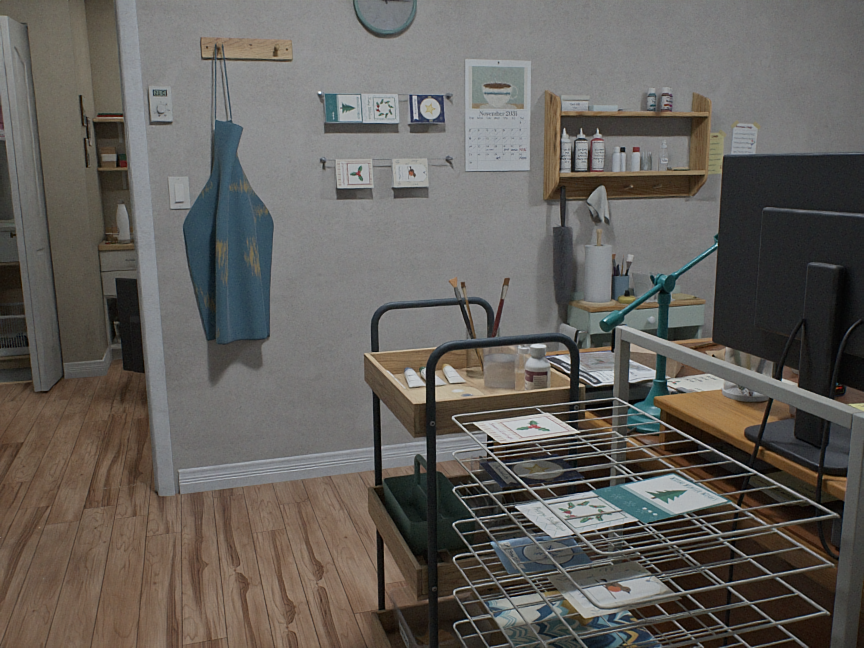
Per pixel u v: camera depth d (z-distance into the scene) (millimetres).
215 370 3048
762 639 1216
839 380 1116
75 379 4770
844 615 927
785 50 3526
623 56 3303
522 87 3194
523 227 3314
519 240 3319
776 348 1232
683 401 1387
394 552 1686
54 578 2463
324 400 3199
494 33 3125
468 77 3122
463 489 1979
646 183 3430
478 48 3117
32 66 4445
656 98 3383
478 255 3278
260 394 3117
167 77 2808
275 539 2702
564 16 3196
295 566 2519
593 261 3257
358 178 3023
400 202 3140
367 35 2983
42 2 4401
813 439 1127
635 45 3310
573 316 3379
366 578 2441
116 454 3519
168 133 2843
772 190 1216
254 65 2886
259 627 2189
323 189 3042
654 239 3508
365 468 3291
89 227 4685
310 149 3000
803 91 3593
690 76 3411
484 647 1919
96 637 2151
